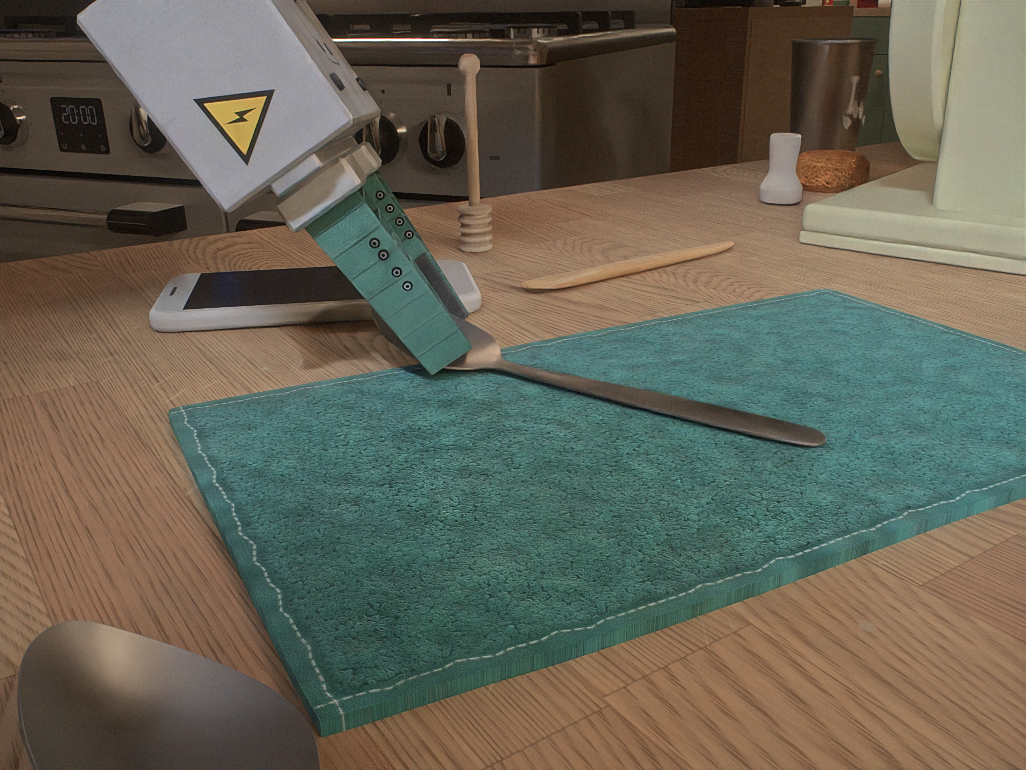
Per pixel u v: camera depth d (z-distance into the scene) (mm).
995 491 271
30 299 480
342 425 320
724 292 477
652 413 325
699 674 205
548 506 266
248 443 308
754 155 3735
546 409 330
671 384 351
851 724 191
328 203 309
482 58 920
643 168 1334
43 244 1219
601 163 1137
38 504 280
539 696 199
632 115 1243
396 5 1540
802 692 200
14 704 199
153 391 362
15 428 332
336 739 188
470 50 921
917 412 324
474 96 536
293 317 432
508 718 193
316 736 189
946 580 237
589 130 1076
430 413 329
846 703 196
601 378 357
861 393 341
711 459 293
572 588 229
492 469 288
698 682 203
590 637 211
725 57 3632
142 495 284
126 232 1092
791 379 354
